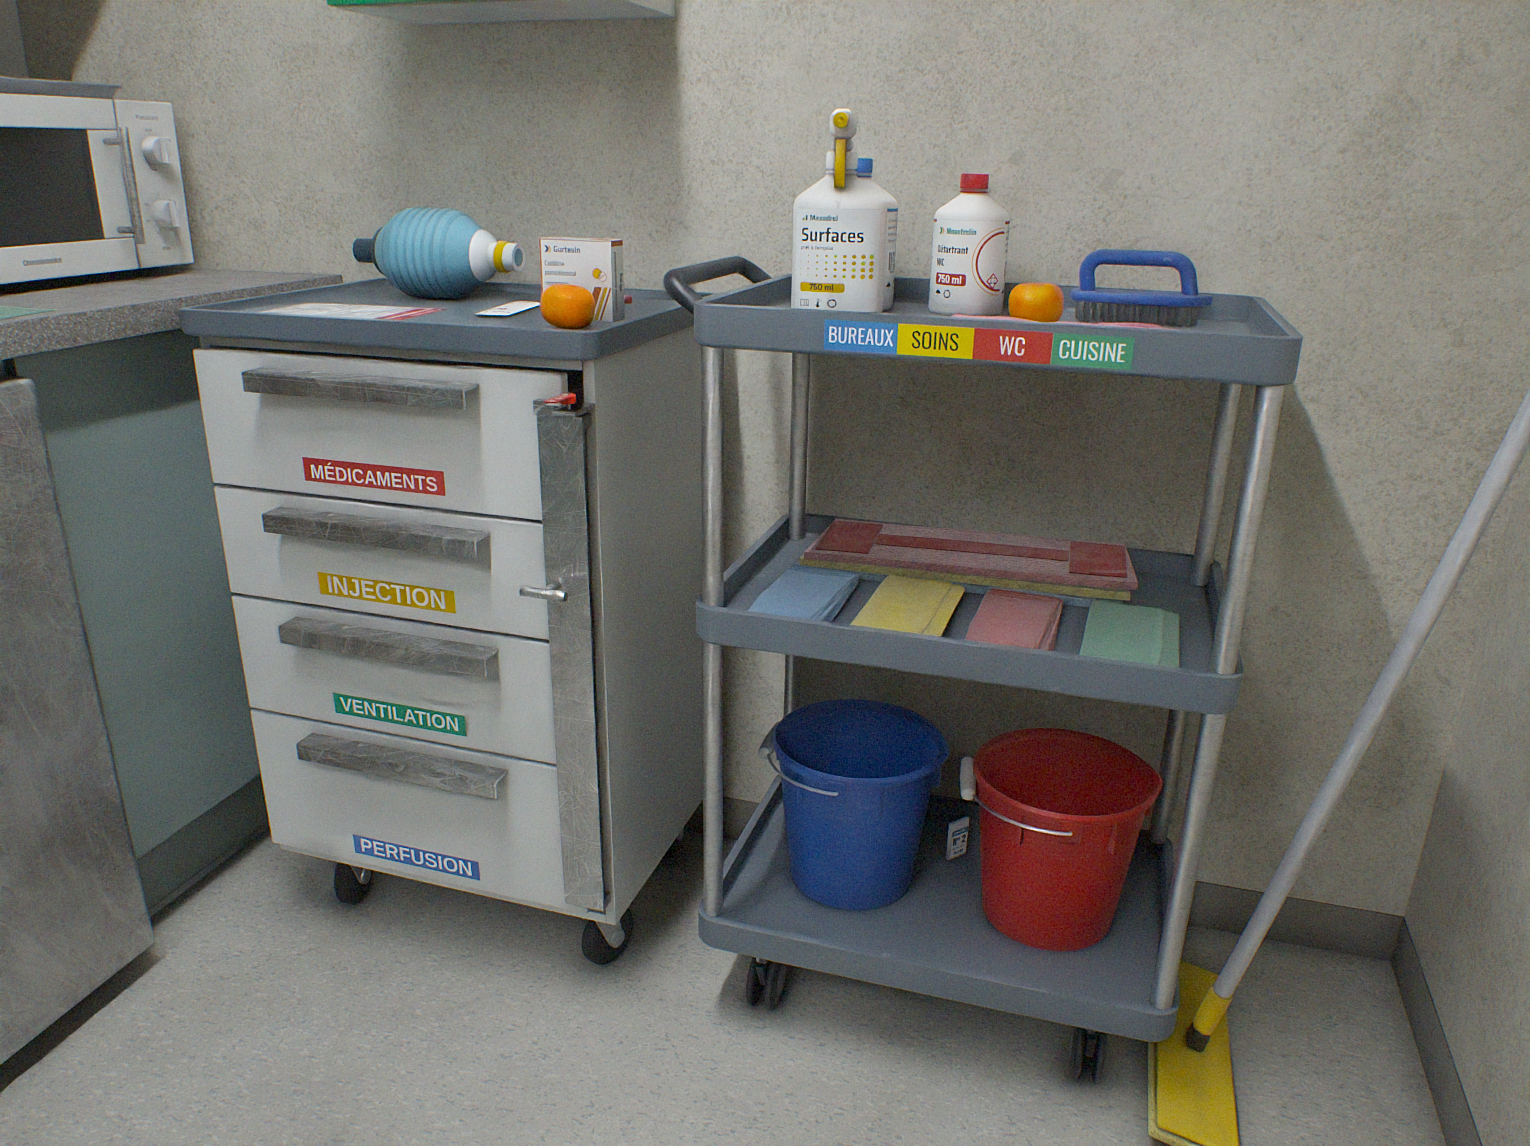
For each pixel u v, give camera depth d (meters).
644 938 1.652
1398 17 1.243
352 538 1.330
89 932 1.437
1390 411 1.382
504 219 1.653
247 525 1.416
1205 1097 1.339
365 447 1.322
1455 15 1.226
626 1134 1.313
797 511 1.594
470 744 1.425
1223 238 1.374
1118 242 1.413
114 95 1.784
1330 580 1.471
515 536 1.300
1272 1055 1.444
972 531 1.530
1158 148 1.363
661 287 1.615
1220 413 1.382
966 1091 1.384
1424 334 1.342
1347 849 1.586
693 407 1.526
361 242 1.566
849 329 1.115
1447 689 1.471
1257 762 1.583
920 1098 1.373
